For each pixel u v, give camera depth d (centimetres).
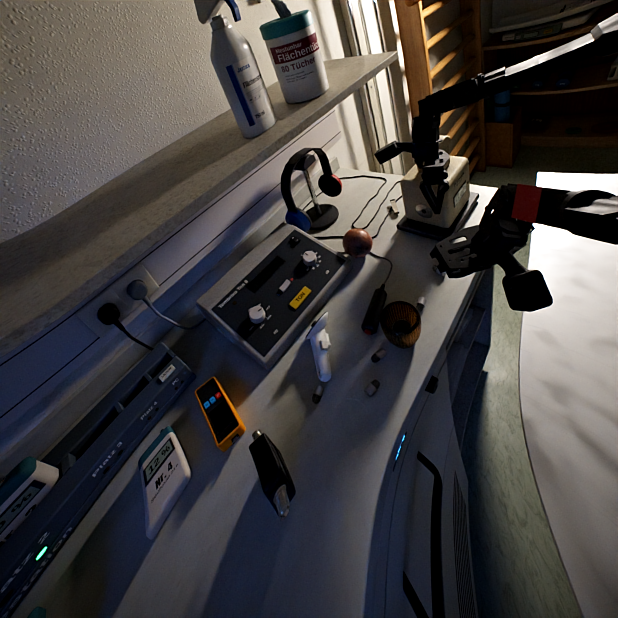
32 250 52.0
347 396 58.0
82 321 63.7
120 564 53.3
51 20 59.1
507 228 42.7
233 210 87.3
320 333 66.7
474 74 208.3
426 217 83.0
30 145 58.8
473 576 98.0
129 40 68.1
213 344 76.3
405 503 62.1
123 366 75.7
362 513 46.2
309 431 54.9
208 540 50.1
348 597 43.8
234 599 46.8
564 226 31.7
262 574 46.6
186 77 78.9
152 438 62.1
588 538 41.4
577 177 80.5
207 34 81.1
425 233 82.8
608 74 216.5
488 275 109.5
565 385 48.4
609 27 46.9
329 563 45.1
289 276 78.4
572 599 104.0
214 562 48.9
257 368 67.9
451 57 171.5
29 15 57.5
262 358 65.2
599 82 211.6
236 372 68.5
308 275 78.2
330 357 65.4
